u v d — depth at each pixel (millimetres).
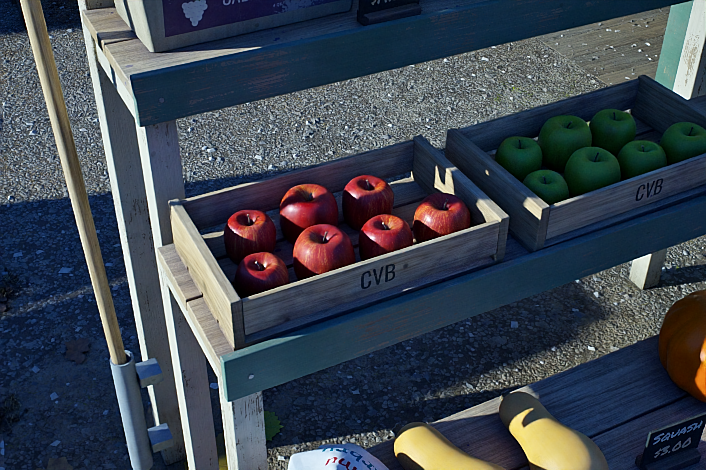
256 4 1153
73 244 2330
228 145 2712
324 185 1245
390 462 1212
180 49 1139
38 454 1799
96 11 1227
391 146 1264
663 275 2247
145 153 1148
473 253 1136
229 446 1165
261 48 1110
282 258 1169
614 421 1271
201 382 1388
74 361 2002
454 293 1128
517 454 1224
